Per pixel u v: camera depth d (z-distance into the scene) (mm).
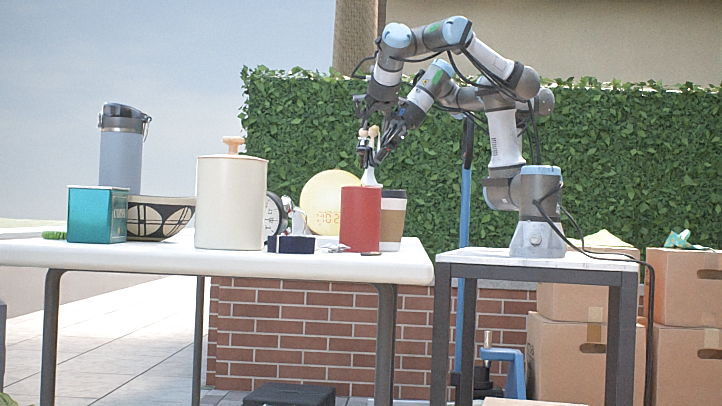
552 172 2250
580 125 4531
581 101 4536
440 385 2181
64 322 6692
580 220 4532
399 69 2293
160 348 5666
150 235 1743
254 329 4432
